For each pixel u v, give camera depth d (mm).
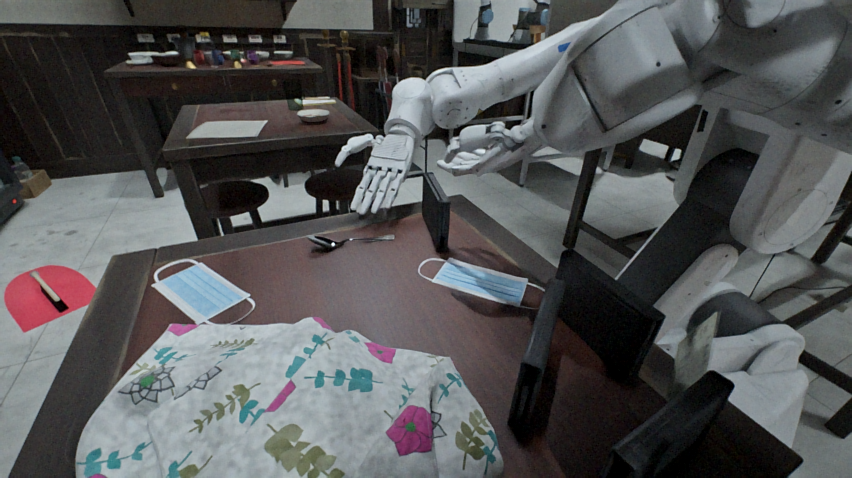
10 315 1450
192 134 1114
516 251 598
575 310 436
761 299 1663
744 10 261
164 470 280
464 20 3098
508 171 2995
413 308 475
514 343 428
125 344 410
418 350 415
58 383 365
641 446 236
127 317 446
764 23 261
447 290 508
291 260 560
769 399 777
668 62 278
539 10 2318
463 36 3160
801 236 656
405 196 2520
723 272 724
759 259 1952
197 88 2205
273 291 496
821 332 1491
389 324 449
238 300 476
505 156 407
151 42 2466
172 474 277
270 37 2735
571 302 439
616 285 383
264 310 464
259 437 276
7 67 2249
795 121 310
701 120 706
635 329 362
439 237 578
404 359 394
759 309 891
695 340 316
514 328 449
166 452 287
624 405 362
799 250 2043
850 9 489
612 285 382
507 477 302
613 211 2406
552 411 354
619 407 360
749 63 269
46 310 1476
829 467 1030
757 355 840
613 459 241
